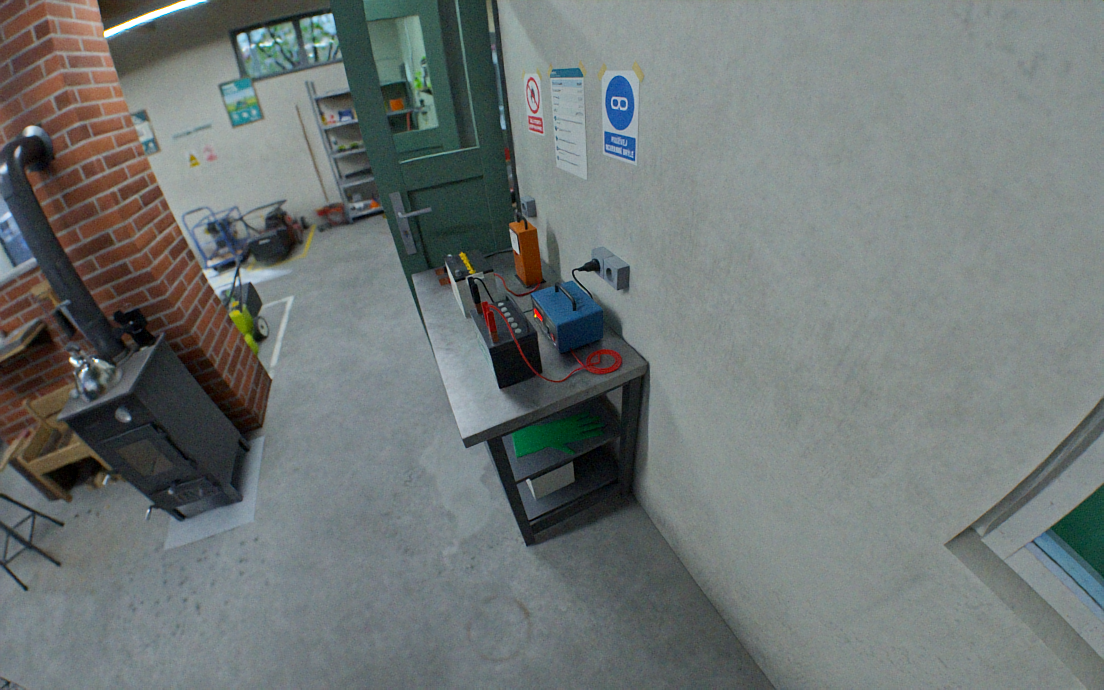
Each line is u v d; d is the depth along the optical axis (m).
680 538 1.242
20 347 0.991
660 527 1.381
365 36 1.078
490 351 0.907
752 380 0.702
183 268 1.502
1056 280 0.240
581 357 1.080
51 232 0.806
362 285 3.158
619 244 0.998
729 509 0.907
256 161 3.952
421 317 1.772
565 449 1.236
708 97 0.570
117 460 1.063
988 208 0.284
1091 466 0.234
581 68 0.864
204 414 1.439
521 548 1.376
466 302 1.238
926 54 0.281
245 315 2.445
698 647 1.055
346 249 3.857
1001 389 0.313
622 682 0.989
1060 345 0.247
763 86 0.475
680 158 0.683
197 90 3.183
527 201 1.458
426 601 1.209
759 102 0.492
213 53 3.074
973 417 0.348
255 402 1.896
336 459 1.719
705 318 0.776
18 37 0.499
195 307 1.543
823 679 0.699
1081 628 0.219
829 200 0.453
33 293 1.076
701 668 1.001
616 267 0.978
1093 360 0.217
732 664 0.997
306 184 4.408
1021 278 0.272
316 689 0.924
